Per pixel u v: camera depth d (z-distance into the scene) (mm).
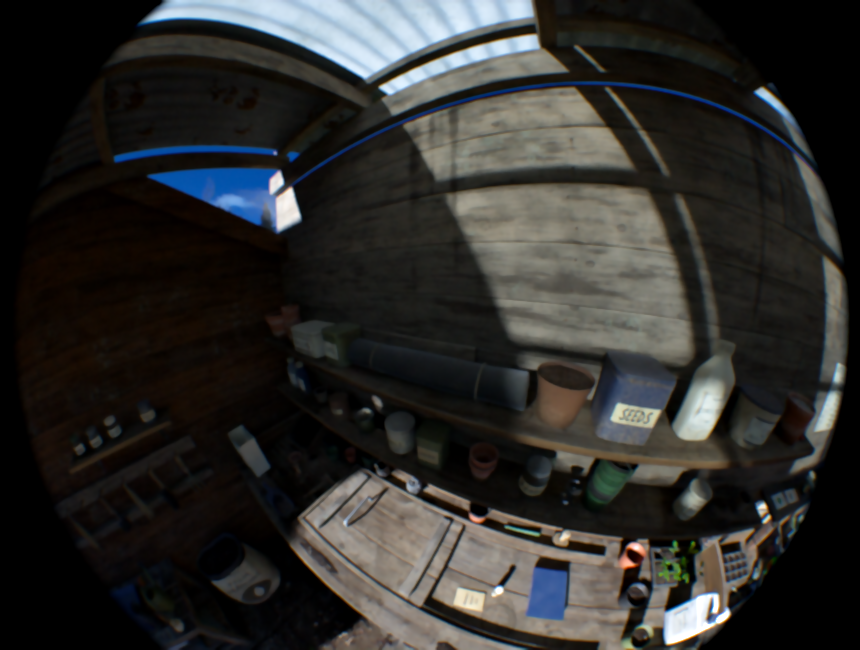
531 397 508
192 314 681
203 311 730
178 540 393
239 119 422
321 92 379
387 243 656
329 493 778
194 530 509
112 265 304
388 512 720
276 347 902
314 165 713
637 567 304
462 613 340
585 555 432
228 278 826
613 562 371
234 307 876
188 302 656
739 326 214
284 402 1188
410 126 501
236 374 903
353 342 675
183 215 493
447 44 303
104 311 294
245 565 529
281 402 1168
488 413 462
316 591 700
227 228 682
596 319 424
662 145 225
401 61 370
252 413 984
